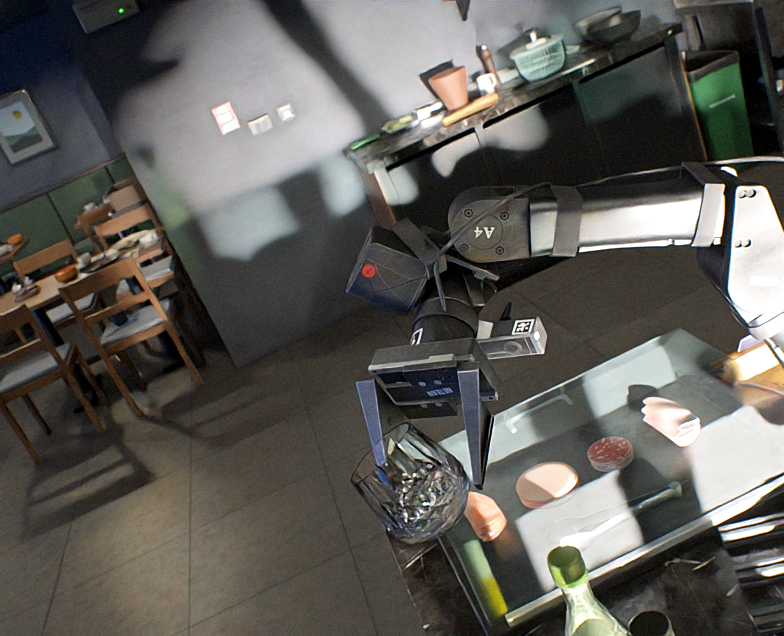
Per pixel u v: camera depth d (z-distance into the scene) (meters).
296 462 3.534
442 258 0.745
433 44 4.479
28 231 8.214
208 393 4.625
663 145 4.264
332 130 4.501
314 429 3.741
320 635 2.519
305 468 3.459
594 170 4.225
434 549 1.222
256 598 2.804
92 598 3.202
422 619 1.103
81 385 5.352
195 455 3.980
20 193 8.201
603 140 4.187
